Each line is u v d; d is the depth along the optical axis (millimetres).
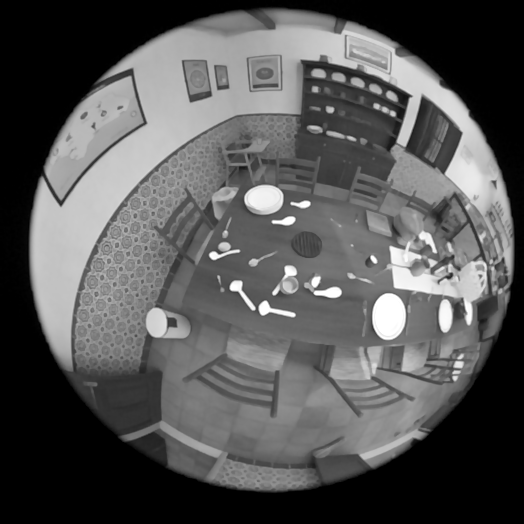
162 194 1140
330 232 890
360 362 713
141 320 1027
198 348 1163
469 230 942
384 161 1522
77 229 354
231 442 543
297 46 547
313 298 696
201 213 1118
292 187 2269
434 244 815
